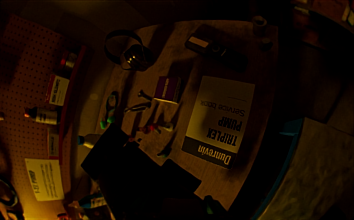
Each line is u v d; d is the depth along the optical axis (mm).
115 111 509
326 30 430
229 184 257
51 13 228
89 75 493
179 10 857
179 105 364
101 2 396
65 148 421
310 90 760
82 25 378
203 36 343
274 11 957
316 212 87
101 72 542
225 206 244
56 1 217
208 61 346
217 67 330
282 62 941
